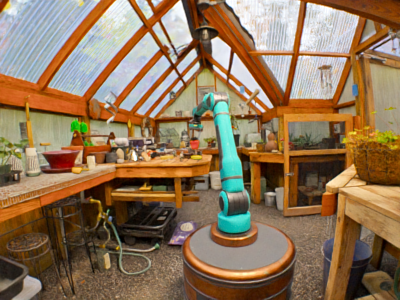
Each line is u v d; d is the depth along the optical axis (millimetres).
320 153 2199
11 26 859
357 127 2110
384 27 1492
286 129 2225
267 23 2117
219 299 742
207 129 4250
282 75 2616
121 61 1890
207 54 3575
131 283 1232
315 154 2206
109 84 2187
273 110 3114
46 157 1121
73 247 1622
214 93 1169
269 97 2757
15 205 645
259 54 2324
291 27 2122
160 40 2333
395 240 375
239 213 1013
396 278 587
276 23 2112
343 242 624
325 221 2023
